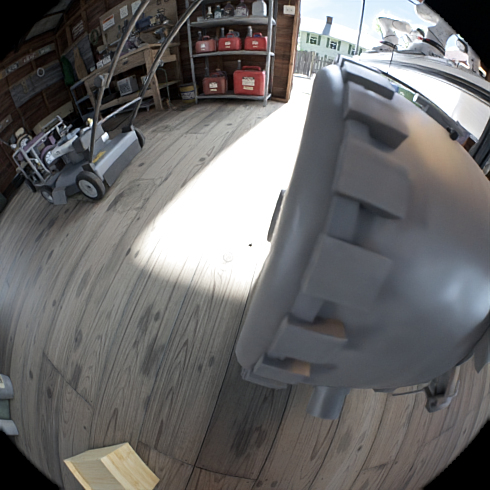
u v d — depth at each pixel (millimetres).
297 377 89
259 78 1274
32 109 907
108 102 1474
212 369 398
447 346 61
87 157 688
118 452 168
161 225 651
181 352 419
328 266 61
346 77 60
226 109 1428
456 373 66
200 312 483
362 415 285
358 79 57
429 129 58
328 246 60
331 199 68
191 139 1046
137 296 500
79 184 637
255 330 102
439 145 54
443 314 59
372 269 56
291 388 367
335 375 102
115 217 682
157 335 440
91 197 722
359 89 52
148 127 1274
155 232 633
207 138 1043
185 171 836
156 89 1320
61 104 1500
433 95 395
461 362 65
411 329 68
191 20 874
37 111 1046
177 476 184
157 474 174
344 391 145
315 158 71
